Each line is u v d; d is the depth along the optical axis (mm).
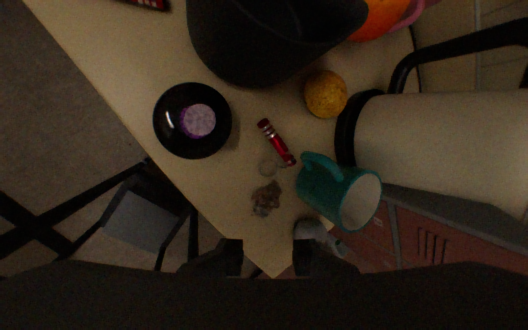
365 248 608
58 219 278
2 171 630
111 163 836
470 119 123
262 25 81
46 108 664
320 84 200
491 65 245
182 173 186
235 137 202
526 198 102
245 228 233
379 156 206
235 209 221
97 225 674
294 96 222
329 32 143
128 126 154
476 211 209
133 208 660
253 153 215
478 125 117
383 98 216
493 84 256
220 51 121
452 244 241
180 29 153
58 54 641
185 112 136
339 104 212
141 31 140
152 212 696
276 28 179
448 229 233
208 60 146
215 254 80
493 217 190
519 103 100
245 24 84
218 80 180
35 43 596
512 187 105
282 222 256
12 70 582
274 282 52
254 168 220
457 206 231
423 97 170
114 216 632
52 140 698
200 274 63
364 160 231
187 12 118
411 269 53
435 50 165
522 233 160
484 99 121
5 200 639
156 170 946
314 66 224
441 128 141
